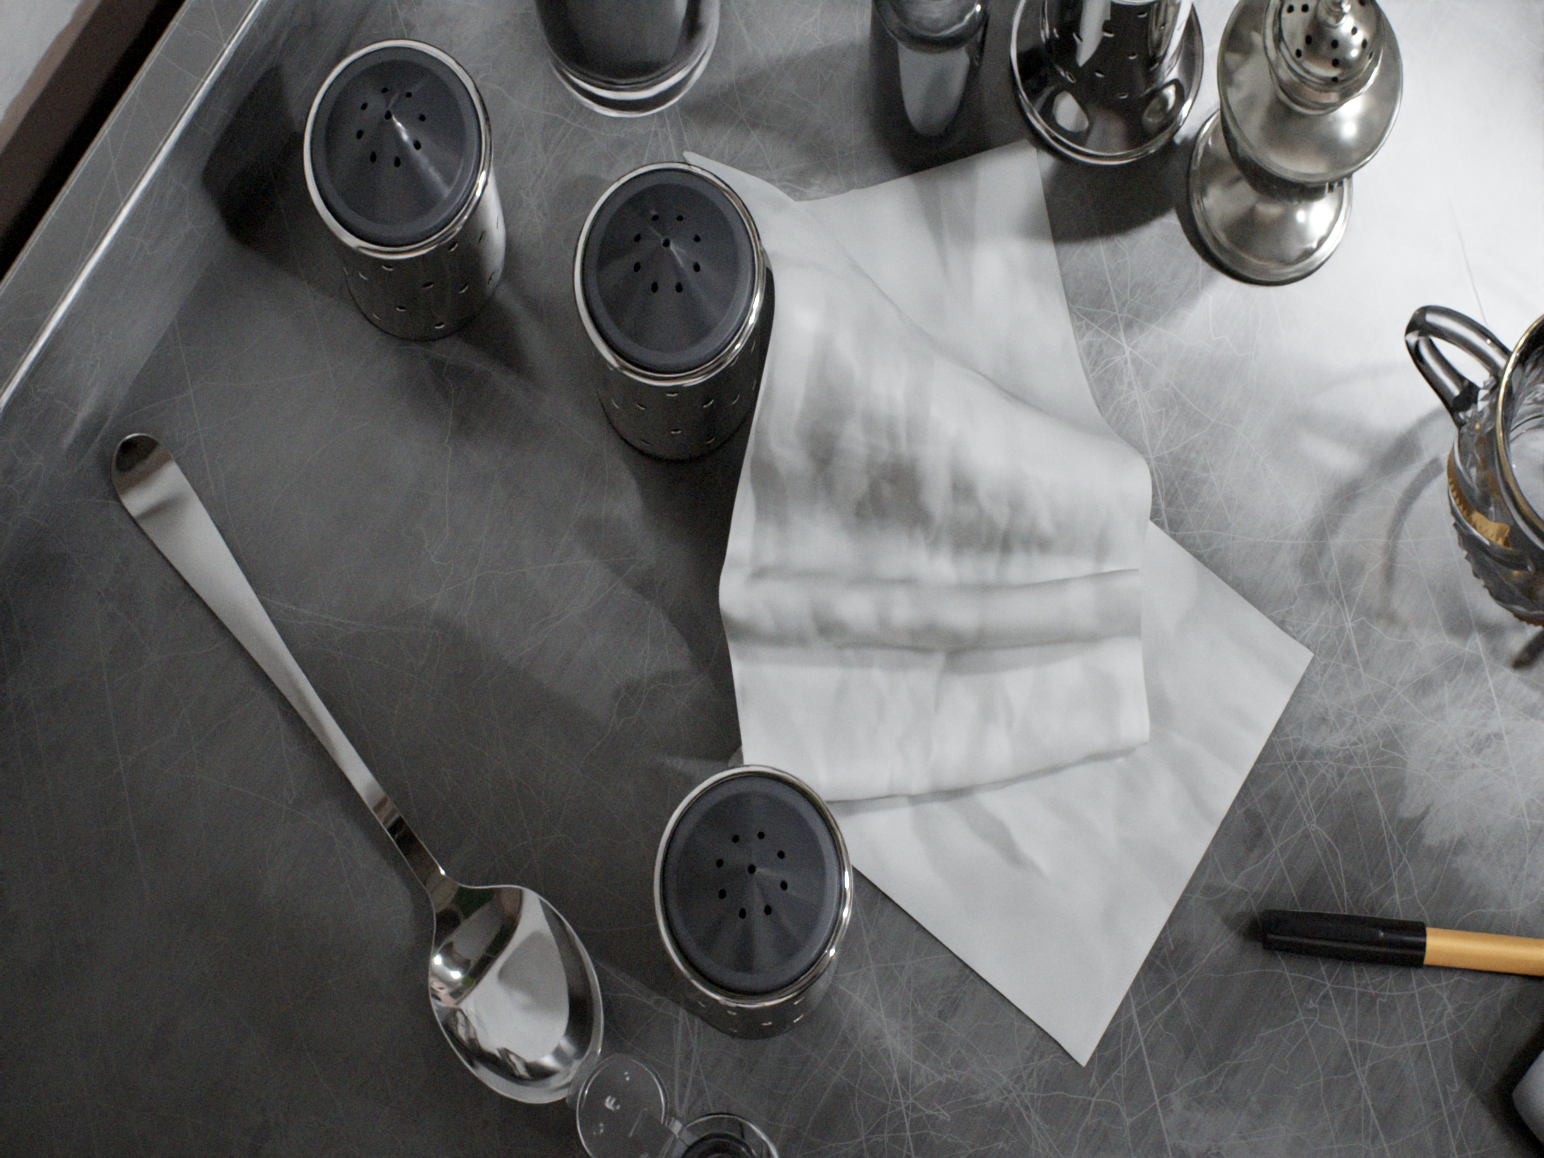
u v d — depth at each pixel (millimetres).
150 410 944
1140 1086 904
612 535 936
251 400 944
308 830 919
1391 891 915
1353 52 845
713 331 871
